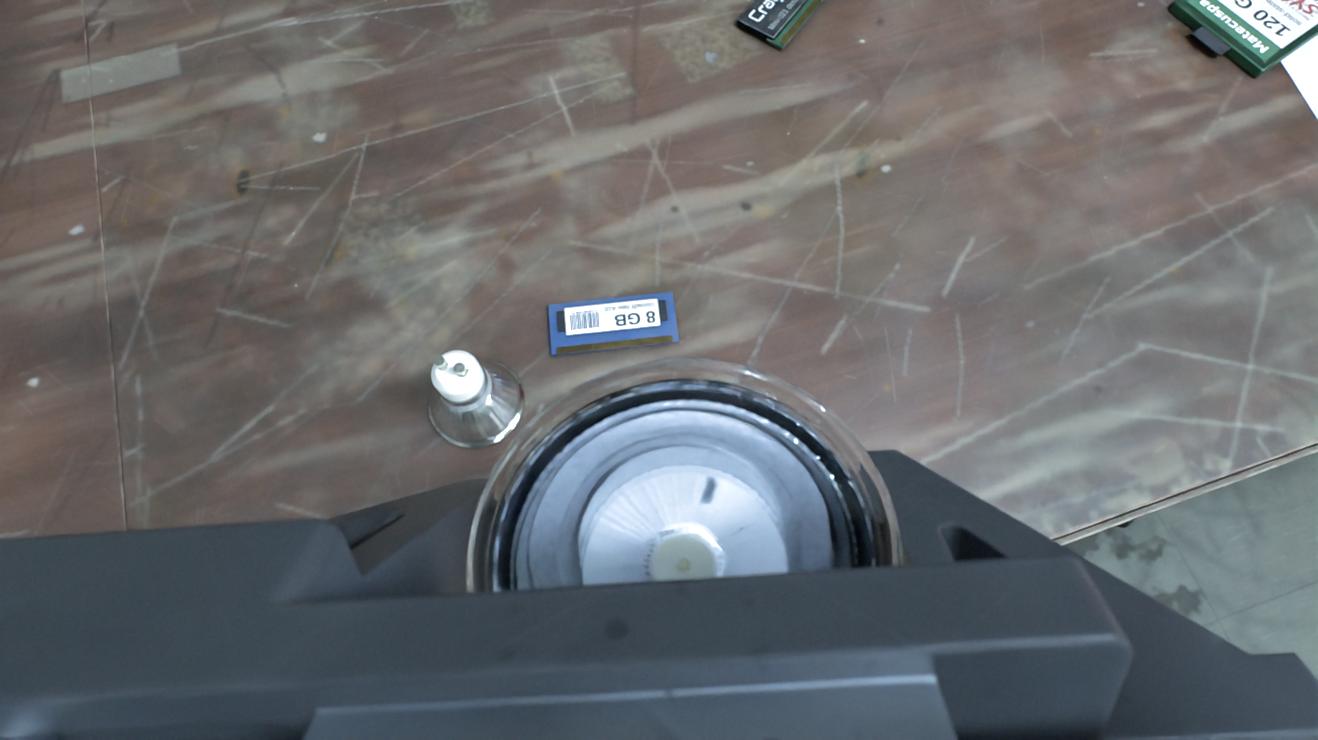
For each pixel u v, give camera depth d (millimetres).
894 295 416
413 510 90
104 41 485
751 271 422
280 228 434
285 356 406
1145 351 404
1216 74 470
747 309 414
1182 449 384
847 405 394
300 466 384
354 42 483
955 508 93
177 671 50
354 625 52
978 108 462
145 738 57
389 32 486
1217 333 407
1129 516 373
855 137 455
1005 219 434
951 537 92
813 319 412
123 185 445
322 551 60
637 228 433
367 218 436
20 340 410
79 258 428
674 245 428
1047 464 382
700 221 434
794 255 426
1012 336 407
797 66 474
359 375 401
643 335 406
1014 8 491
